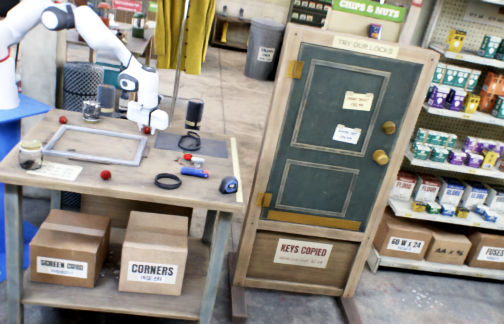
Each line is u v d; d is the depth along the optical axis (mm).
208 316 2086
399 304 2844
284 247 2574
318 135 2269
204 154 2164
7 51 2146
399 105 2230
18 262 1898
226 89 6314
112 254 2378
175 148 2165
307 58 2104
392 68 2150
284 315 2566
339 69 2135
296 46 2076
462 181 3193
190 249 2540
